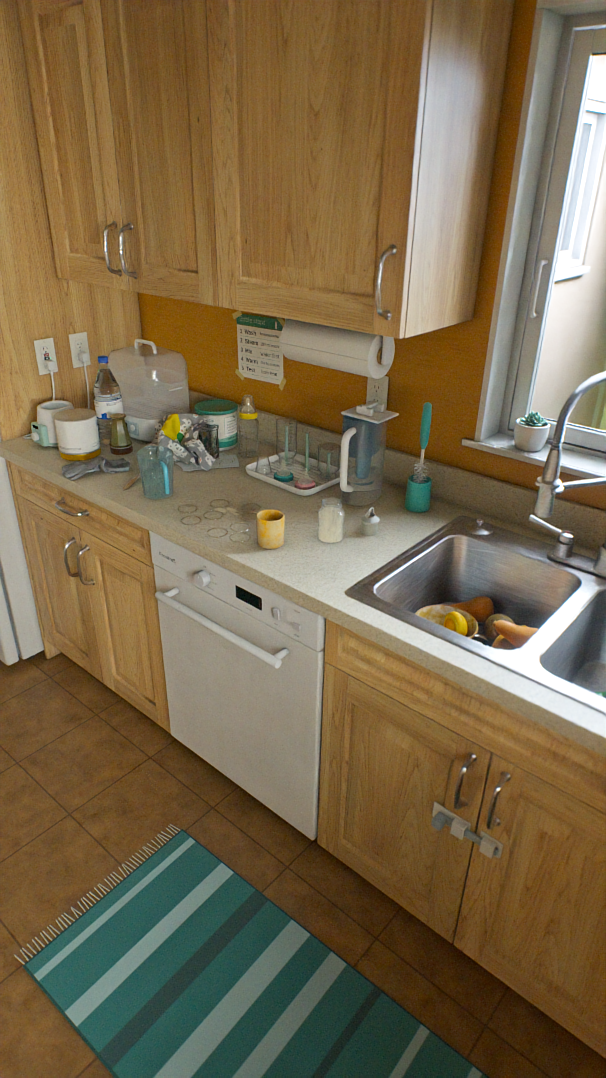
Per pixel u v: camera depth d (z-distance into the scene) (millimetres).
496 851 1397
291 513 1817
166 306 2404
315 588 1491
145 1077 1464
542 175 1547
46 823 2035
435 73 1261
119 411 2216
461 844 1479
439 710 1380
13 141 1998
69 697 2521
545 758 1253
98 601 2230
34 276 2174
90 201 1976
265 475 2025
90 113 1851
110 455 2171
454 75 1305
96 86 1792
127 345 2517
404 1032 1546
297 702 1675
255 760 1906
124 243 1943
